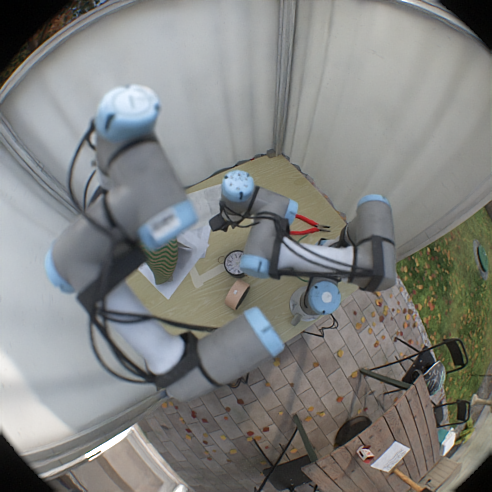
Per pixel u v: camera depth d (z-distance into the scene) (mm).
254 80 503
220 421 1064
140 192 121
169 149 606
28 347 121
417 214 395
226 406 1126
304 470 402
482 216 1873
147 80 313
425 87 153
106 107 76
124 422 226
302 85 480
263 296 634
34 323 170
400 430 418
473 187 176
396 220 484
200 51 308
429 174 289
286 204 343
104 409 226
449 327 1197
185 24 193
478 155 126
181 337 222
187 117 519
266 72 471
